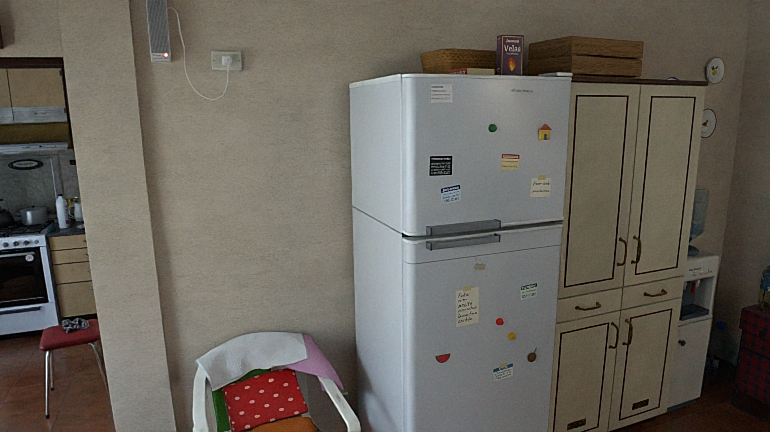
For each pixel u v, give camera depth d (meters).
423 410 1.841
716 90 3.054
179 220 2.060
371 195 2.005
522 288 1.898
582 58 2.194
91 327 3.127
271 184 2.171
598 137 2.242
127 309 2.018
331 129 2.220
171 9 1.900
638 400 2.697
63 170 4.392
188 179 2.043
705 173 3.156
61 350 3.818
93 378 3.409
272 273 2.248
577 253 2.327
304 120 2.169
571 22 2.569
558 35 2.556
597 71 2.242
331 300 2.378
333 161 2.252
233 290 2.198
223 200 2.110
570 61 2.182
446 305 1.788
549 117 1.796
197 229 2.093
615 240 2.399
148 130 1.953
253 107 2.082
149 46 1.898
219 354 2.088
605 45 2.233
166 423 2.165
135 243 1.982
